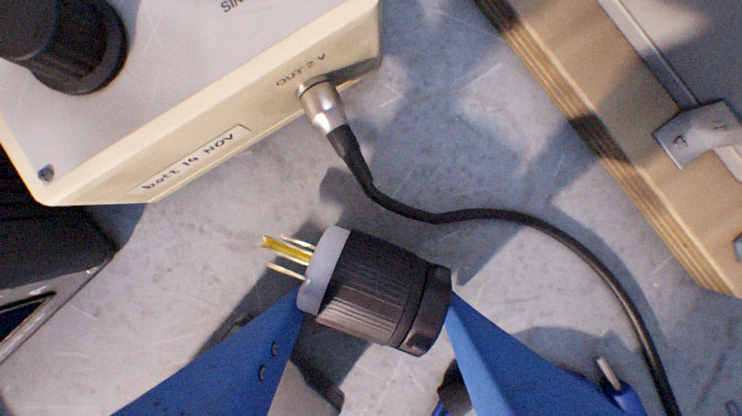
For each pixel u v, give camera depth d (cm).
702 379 14.7
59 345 15.9
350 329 11.8
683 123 12.3
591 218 14.5
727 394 14.7
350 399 15.4
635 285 14.6
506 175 14.6
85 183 10.1
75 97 9.9
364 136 14.7
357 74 13.4
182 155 11.7
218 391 7.4
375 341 12.0
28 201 13.1
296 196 15.0
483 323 10.8
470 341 10.0
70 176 10.0
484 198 14.7
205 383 7.7
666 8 10.5
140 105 9.8
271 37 9.5
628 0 11.3
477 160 14.6
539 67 13.5
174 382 7.7
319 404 12.9
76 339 15.8
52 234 12.9
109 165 10.0
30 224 12.5
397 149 14.7
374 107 14.7
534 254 14.7
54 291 13.4
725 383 14.7
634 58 12.4
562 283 14.7
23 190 13.4
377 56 12.8
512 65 14.3
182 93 9.7
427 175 14.7
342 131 11.8
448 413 14.2
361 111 14.7
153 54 9.7
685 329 14.6
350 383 15.4
